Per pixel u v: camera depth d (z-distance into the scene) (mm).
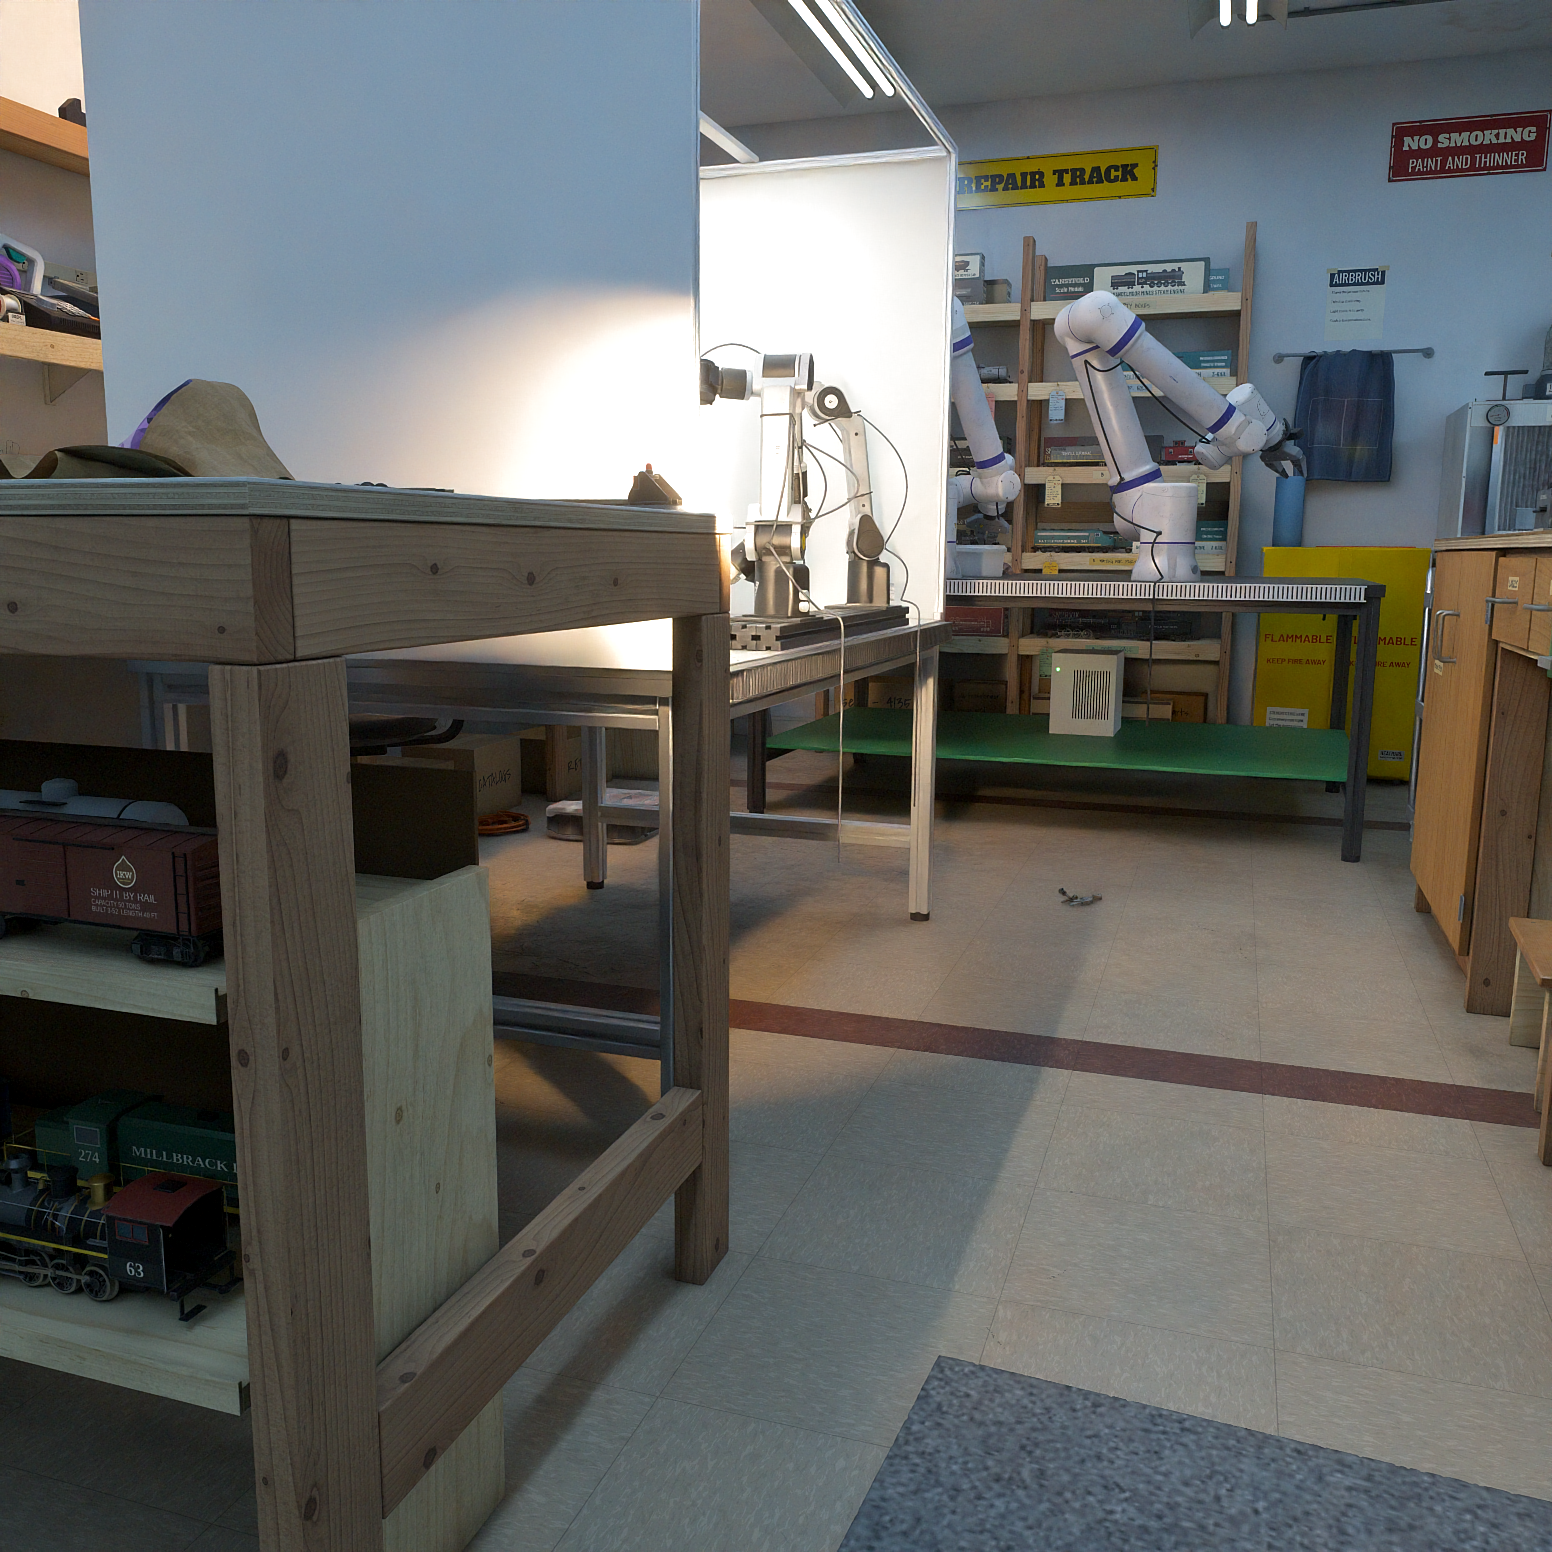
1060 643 5551
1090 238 5698
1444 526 5219
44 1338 982
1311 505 5580
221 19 1833
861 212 3094
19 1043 1391
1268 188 5456
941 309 3068
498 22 1703
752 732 4474
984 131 5769
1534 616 2166
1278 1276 1660
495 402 1783
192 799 1273
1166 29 4939
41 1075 1388
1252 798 4914
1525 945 2272
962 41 5071
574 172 1700
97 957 968
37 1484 1275
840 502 3211
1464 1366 1478
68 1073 1376
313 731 870
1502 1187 1899
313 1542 921
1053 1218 1800
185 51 1859
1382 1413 1396
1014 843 4122
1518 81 5131
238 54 1832
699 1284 1628
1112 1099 2194
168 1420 1370
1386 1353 1501
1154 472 4108
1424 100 5238
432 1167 1110
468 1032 1152
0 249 2931
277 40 1809
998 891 3536
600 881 3520
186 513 815
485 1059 1182
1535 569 2188
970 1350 1501
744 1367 1466
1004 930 3171
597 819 3488
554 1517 1237
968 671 6137
